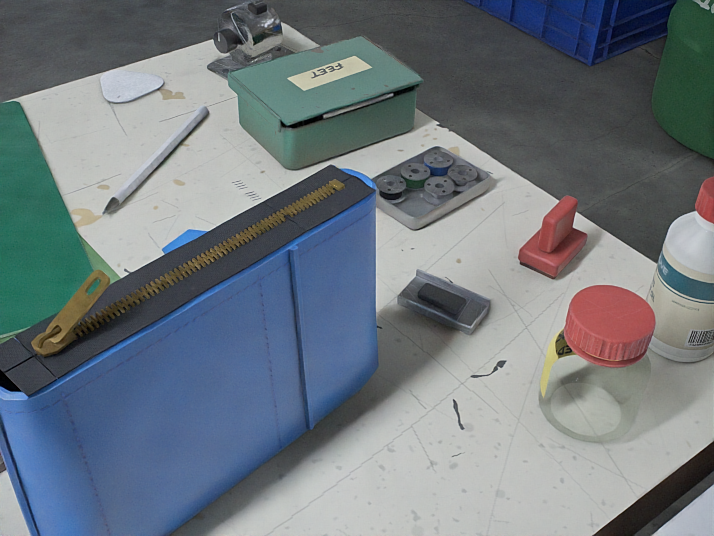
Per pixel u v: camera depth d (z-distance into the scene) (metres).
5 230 0.594
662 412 0.497
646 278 0.581
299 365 0.441
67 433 0.352
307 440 0.475
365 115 0.667
